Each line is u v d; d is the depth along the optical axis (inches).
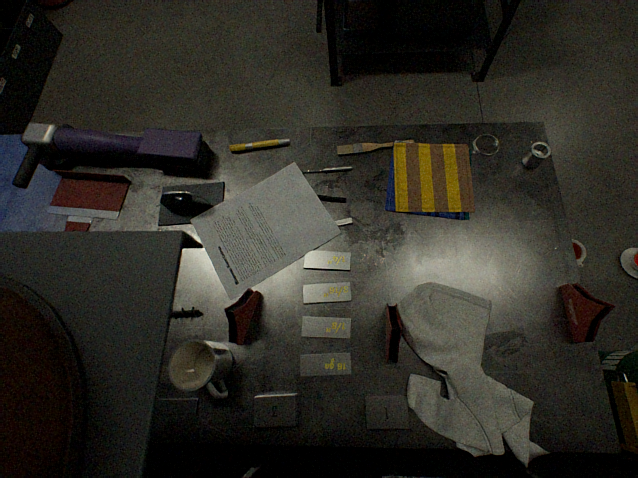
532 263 27.87
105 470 6.47
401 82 79.24
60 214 31.62
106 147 31.11
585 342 25.64
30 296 7.56
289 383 25.73
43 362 6.55
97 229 30.96
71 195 32.18
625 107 73.80
